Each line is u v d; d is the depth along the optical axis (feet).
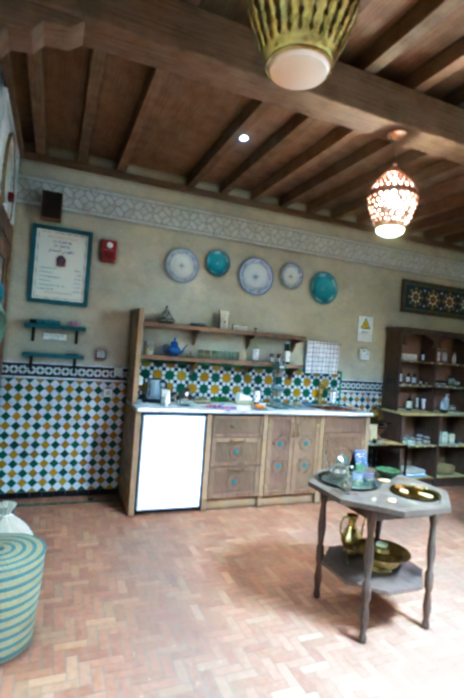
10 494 12.529
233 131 10.496
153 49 6.568
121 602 7.958
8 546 6.740
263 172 13.447
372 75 7.839
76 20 6.021
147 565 9.367
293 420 13.774
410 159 11.290
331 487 7.981
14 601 6.215
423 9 6.548
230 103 9.806
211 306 14.674
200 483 12.684
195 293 14.455
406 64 8.063
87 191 13.087
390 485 8.397
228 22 6.797
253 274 15.188
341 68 7.591
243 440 13.010
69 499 12.839
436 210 14.652
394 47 7.180
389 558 7.880
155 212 13.863
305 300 16.022
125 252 13.580
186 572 9.202
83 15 6.011
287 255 15.703
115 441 13.597
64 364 12.995
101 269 13.326
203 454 12.814
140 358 13.829
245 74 7.001
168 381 14.149
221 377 14.830
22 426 12.606
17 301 12.488
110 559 9.509
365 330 17.037
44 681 5.984
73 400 13.110
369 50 7.691
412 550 11.134
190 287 14.388
